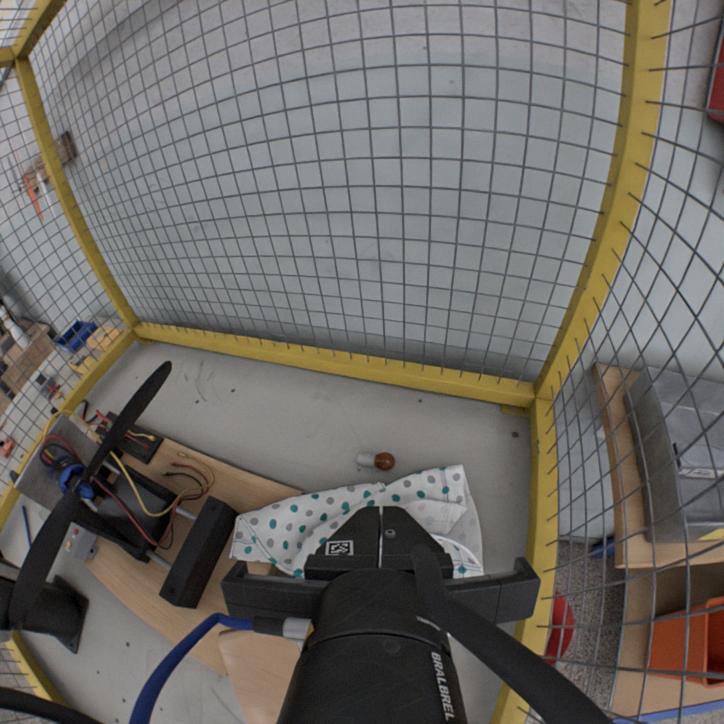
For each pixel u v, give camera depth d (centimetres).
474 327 41.2
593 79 15.4
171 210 40.5
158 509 27.7
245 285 48.5
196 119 28.6
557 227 27.7
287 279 45.0
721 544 5.6
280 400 44.5
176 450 37.0
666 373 27.8
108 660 18.3
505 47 16.5
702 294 24.1
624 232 18.7
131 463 35.7
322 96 24.7
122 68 22.2
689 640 31.2
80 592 23.8
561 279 31.7
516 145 23.3
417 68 20.6
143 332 54.6
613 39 11.4
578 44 13.5
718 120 10.2
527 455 34.9
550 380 32.7
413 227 33.5
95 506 28.3
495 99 16.3
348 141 28.0
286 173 32.5
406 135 26.0
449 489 31.0
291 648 16.0
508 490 32.3
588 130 19.3
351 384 45.5
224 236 42.0
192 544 24.8
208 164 33.4
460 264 35.1
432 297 39.9
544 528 24.8
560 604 63.1
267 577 13.1
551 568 20.8
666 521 18.6
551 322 36.3
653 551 9.8
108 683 16.1
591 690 51.1
